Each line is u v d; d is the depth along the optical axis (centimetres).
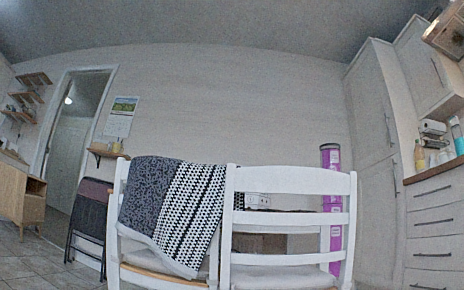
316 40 201.7
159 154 161.7
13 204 70.3
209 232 60.2
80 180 136.8
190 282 58.3
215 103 186.1
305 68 216.4
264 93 197.0
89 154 148.9
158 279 56.6
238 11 172.5
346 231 61.0
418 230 89.2
